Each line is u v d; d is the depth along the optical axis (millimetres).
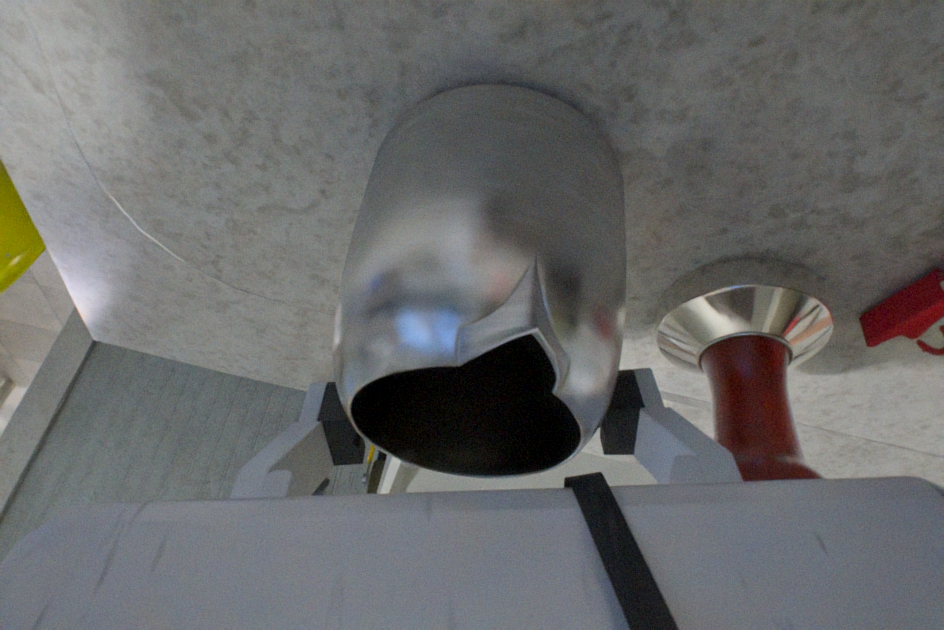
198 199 225
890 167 175
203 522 134
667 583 116
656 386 168
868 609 109
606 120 175
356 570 122
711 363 217
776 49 153
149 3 165
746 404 200
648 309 241
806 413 287
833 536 120
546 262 135
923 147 169
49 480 1381
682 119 172
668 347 234
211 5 163
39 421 1424
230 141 201
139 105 194
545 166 148
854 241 199
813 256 207
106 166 218
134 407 1502
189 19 168
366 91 178
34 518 1337
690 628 109
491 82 171
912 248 198
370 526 130
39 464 1394
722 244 208
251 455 1499
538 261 134
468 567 121
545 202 142
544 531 126
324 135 193
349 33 165
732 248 209
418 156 154
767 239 203
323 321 291
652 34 154
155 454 1455
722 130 173
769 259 209
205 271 260
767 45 152
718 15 148
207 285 279
